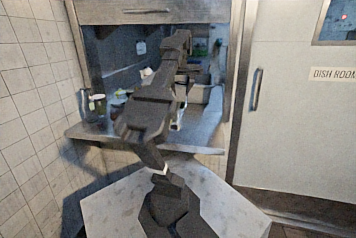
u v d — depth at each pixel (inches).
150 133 10.98
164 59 16.96
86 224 20.87
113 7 33.37
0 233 27.70
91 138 34.09
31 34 29.47
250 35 31.49
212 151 29.92
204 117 40.44
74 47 38.24
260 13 32.20
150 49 83.07
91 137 33.98
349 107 35.71
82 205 23.12
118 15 33.78
